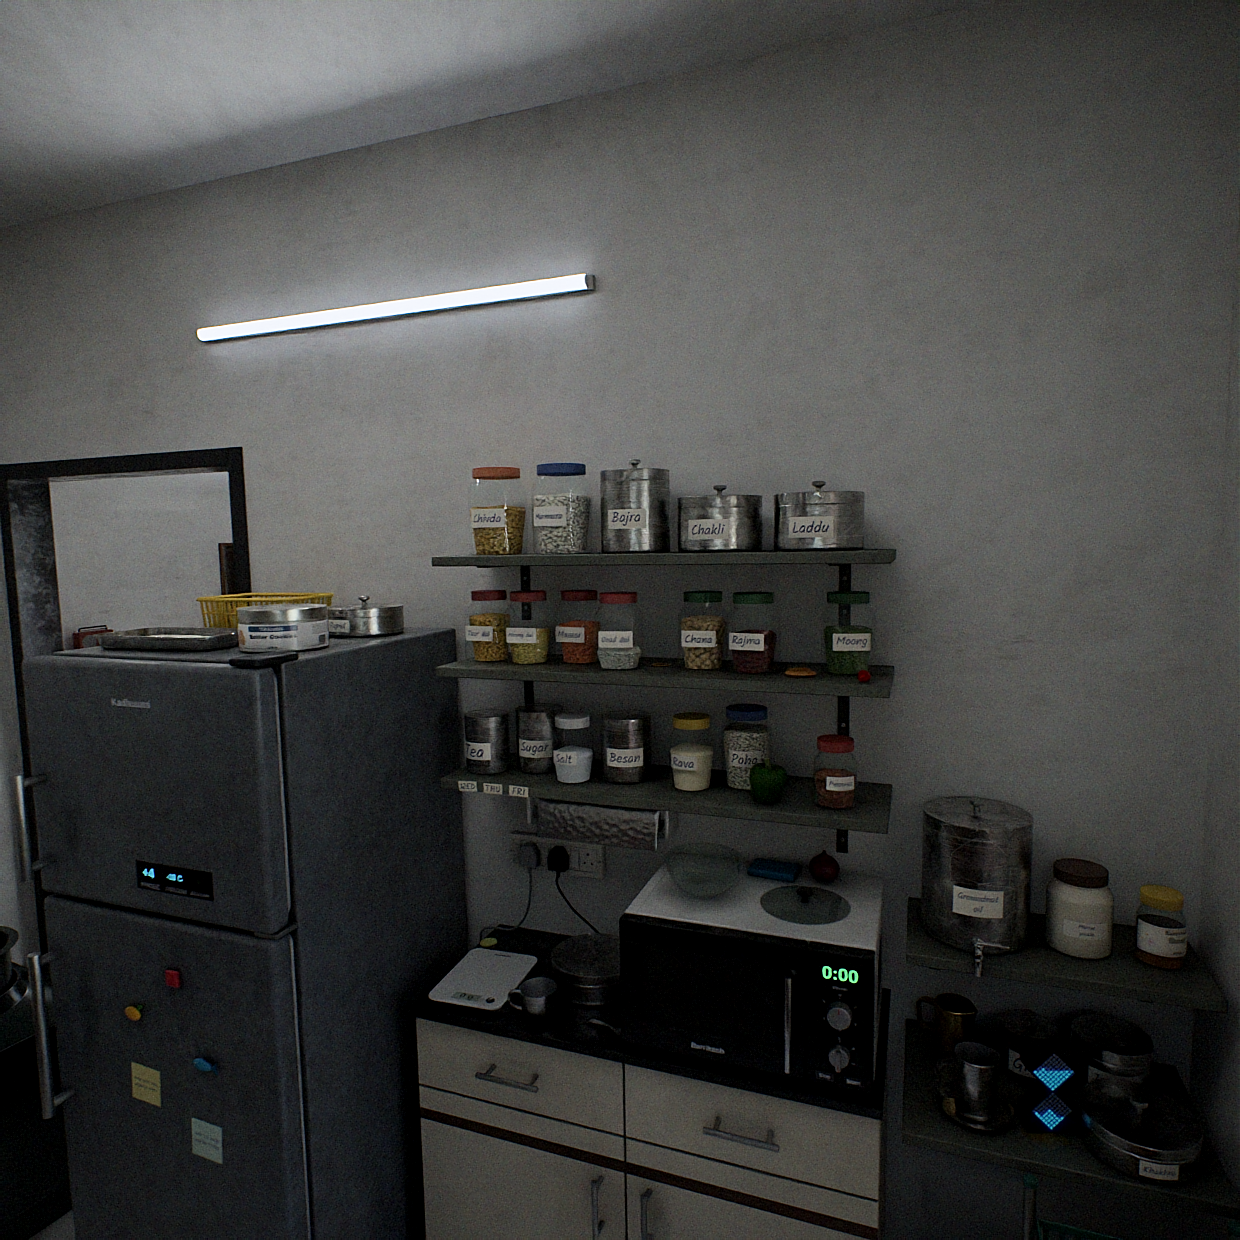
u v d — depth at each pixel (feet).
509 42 5.220
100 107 5.896
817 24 5.093
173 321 7.408
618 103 5.780
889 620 5.486
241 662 4.633
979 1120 4.662
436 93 5.796
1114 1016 5.244
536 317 6.162
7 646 8.648
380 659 5.651
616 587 6.153
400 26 5.038
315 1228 5.149
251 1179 4.999
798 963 4.639
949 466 5.261
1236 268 4.615
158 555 17.062
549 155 5.998
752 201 5.526
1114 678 5.053
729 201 5.579
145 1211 5.379
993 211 5.030
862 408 5.412
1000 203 5.012
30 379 8.128
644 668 5.571
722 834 6.053
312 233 6.789
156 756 4.922
